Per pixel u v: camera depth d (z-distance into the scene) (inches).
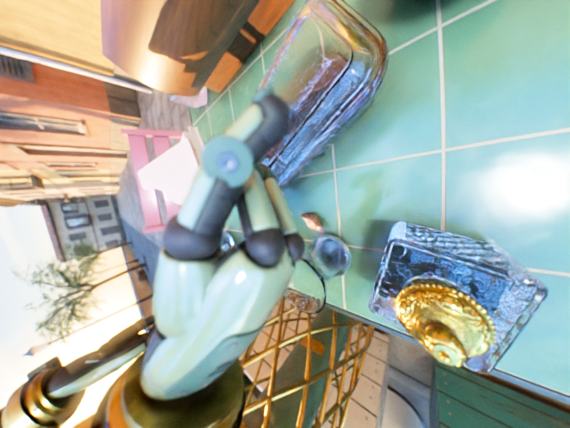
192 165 10.09
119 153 247.87
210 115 13.78
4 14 55.62
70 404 6.34
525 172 3.96
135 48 6.92
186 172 10.17
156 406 2.28
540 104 3.59
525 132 3.83
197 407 2.45
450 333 2.94
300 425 9.23
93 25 66.48
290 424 11.90
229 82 11.28
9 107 106.27
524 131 3.84
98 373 6.92
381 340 31.40
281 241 2.06
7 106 104.93
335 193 7.63
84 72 85.39
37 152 192.46
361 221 7.06
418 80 5.00
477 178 4.57
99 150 207.63
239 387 2.99
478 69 4.14
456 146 4.73
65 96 113.77
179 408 2.35
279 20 7.81
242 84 10.44
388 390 35.01
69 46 73.53
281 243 2.06
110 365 7.18
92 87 124.14
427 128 5.09
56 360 8.30
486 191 4.49
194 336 2.00
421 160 5.35
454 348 2.77
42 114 120.60
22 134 143.79
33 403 5.59
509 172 4.14
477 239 4.79
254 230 2.06
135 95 144.25
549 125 3.57
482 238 4.72
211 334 1.98
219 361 2.19
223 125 12.75
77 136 163.23
